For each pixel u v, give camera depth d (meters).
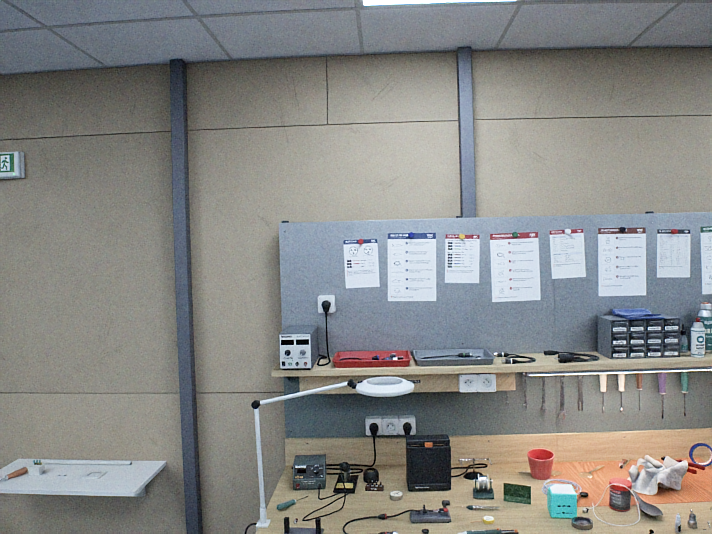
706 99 2.531
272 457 2.653
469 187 2.526
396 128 2.592
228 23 2.191
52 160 2.662
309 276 2.532
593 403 2.495
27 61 2.504
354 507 2.103
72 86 2.649
